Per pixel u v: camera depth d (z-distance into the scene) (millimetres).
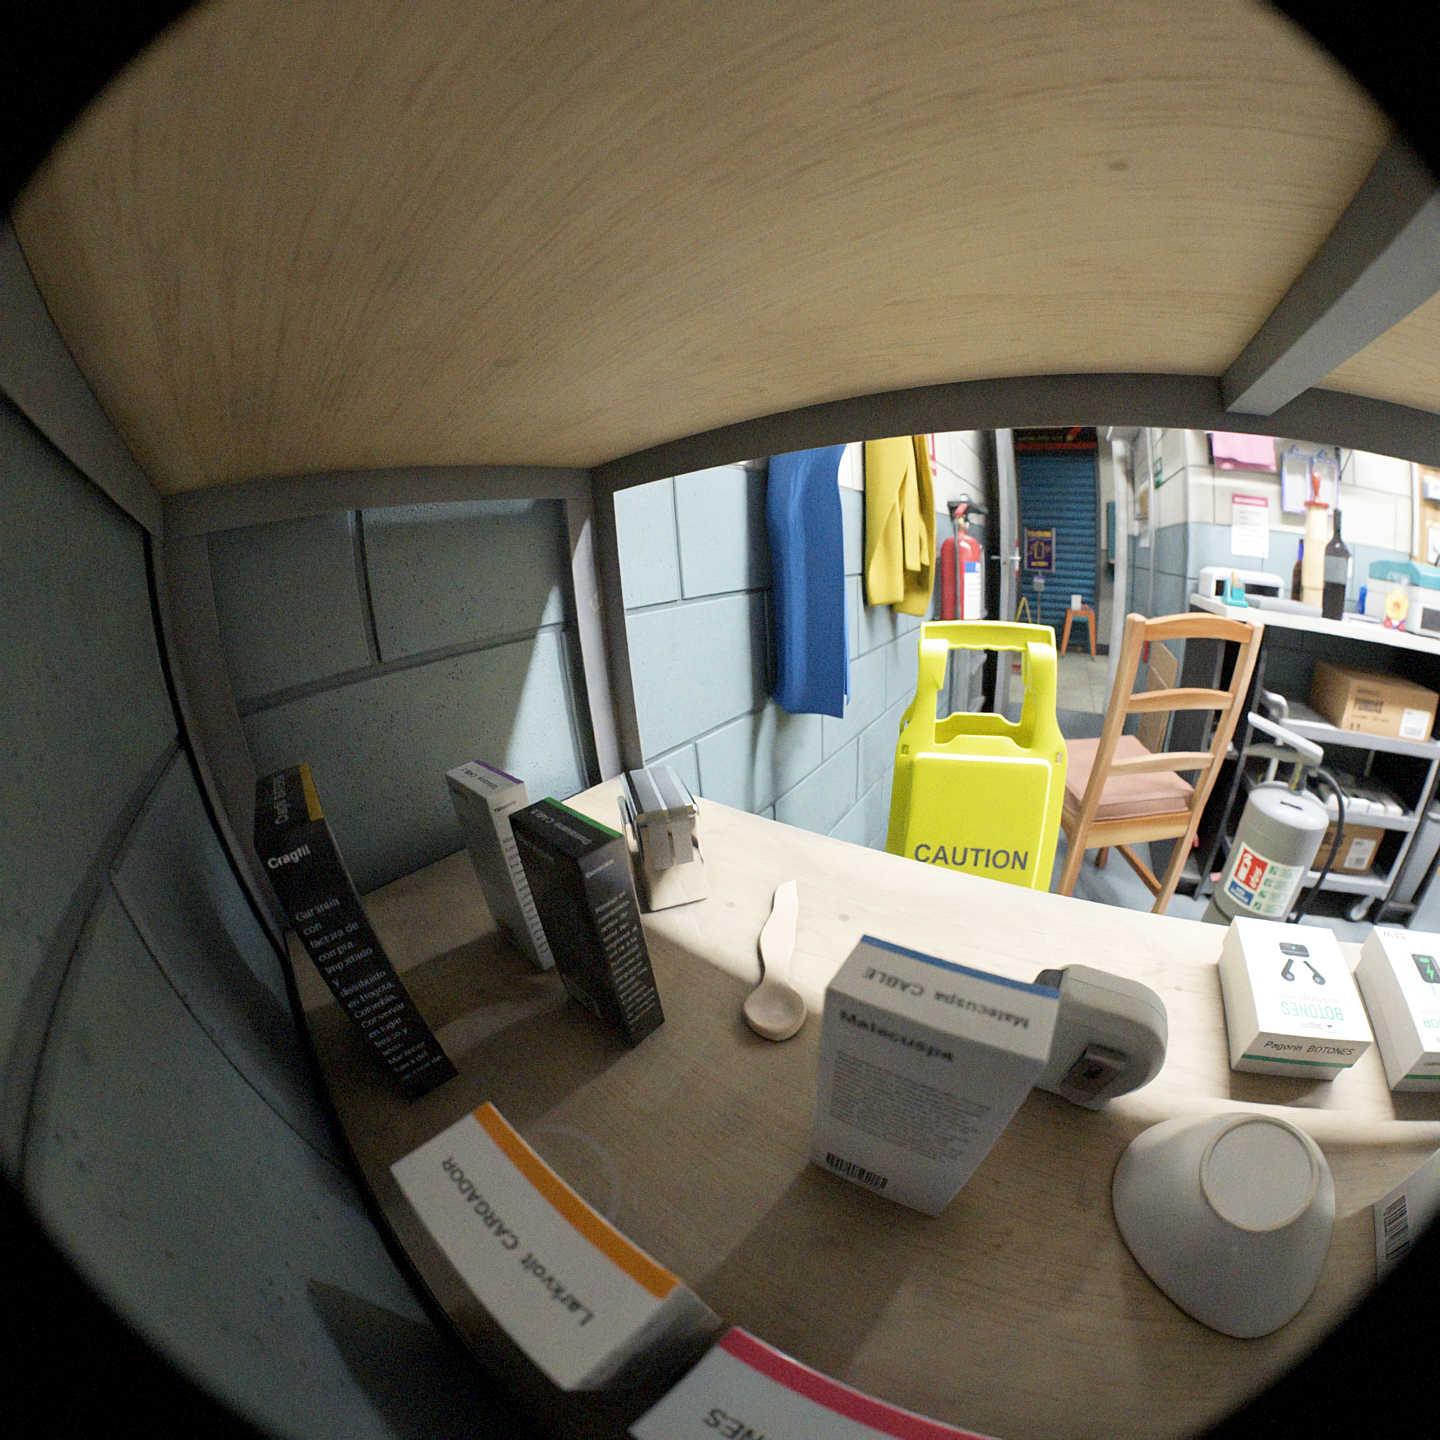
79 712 71
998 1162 132
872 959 124
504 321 152
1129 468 2189
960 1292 82
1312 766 540
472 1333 65
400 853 384
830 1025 119
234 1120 68
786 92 56
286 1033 172
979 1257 94
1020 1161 129
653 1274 56
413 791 394
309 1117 127
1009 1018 95
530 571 471
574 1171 147
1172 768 845
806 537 714
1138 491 2080
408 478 333
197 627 216
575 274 129
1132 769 870
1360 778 811
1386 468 579
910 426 283
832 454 662
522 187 79
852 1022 113
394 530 352
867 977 117
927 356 217
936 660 622
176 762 173
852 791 1239
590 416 303
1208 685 1014
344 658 332
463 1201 66
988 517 2678
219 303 68
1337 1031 84
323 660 317
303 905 136
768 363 236
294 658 297
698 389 273
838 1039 118
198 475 177
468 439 299
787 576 732
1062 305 138
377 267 92
